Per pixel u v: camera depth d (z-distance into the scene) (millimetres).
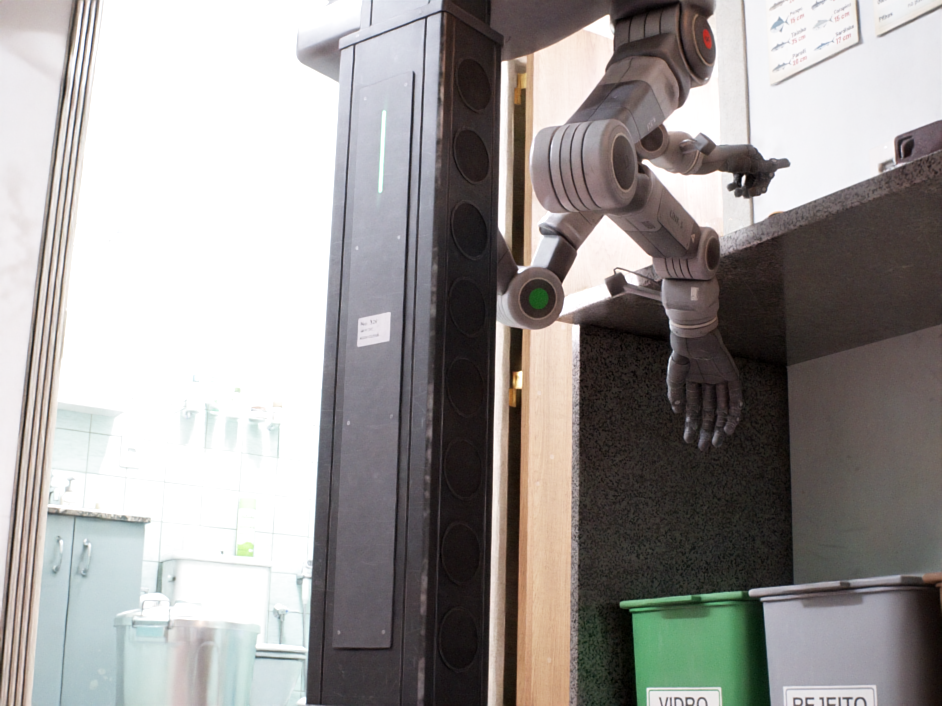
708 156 1995
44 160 2908
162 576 4789
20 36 2933
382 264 1426
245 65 5281
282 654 4318
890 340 2143
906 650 1552
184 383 5026
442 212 1403
